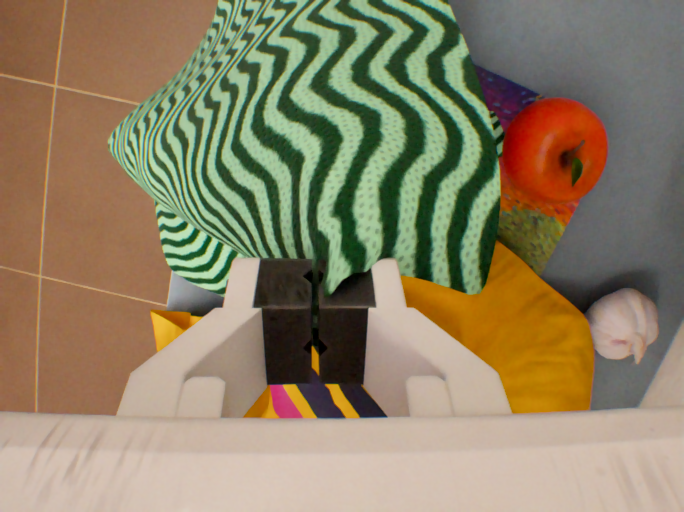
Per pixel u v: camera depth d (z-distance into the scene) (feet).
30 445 0.192
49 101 3.863
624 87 1.144
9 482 0.179
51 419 0.206
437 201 0.388
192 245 1.232
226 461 0.191
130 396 0.248
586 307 1.333
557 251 1.278
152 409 0.242
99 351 4.615
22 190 4.094
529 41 1.108
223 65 0.734
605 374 1.407
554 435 0.204
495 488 0.184
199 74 0.856
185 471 0.187
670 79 1.138
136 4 3.650
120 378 4.715
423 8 0.567
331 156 0.395
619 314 1.214
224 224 0.551
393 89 0.454
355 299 0.318
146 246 4.289
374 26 0.546
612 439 0.201
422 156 0.401
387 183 0.369
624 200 1.237
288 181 0.422
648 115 1.166
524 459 0.194
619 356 1.246
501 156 1.178
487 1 1.078
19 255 4.285
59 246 4.268
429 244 0.379
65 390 4.752
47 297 4.423
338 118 0.428
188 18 3.698
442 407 0.247
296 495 0.181
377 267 0.343
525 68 1.128
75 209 4.164
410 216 0.367
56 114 3.900
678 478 0.186
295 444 0.199
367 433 0.205
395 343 0.296
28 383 4.722
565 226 1.247
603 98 1.152
